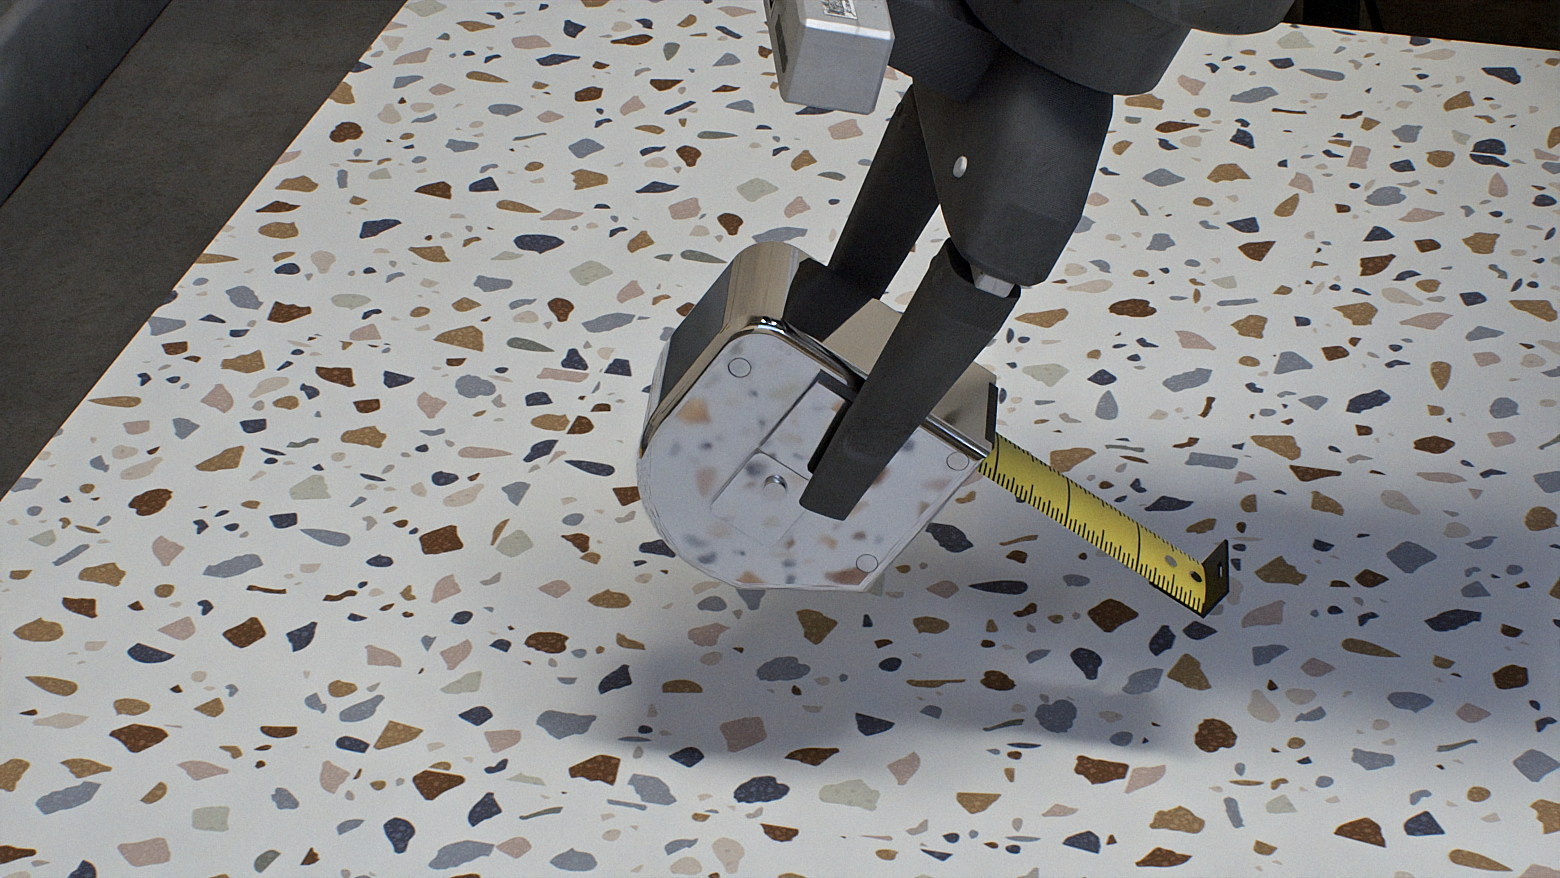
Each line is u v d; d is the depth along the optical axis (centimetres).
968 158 105.0
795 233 145.4
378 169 150.5
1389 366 136.4
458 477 132.5
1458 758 117.9
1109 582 126.1
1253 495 130.0
